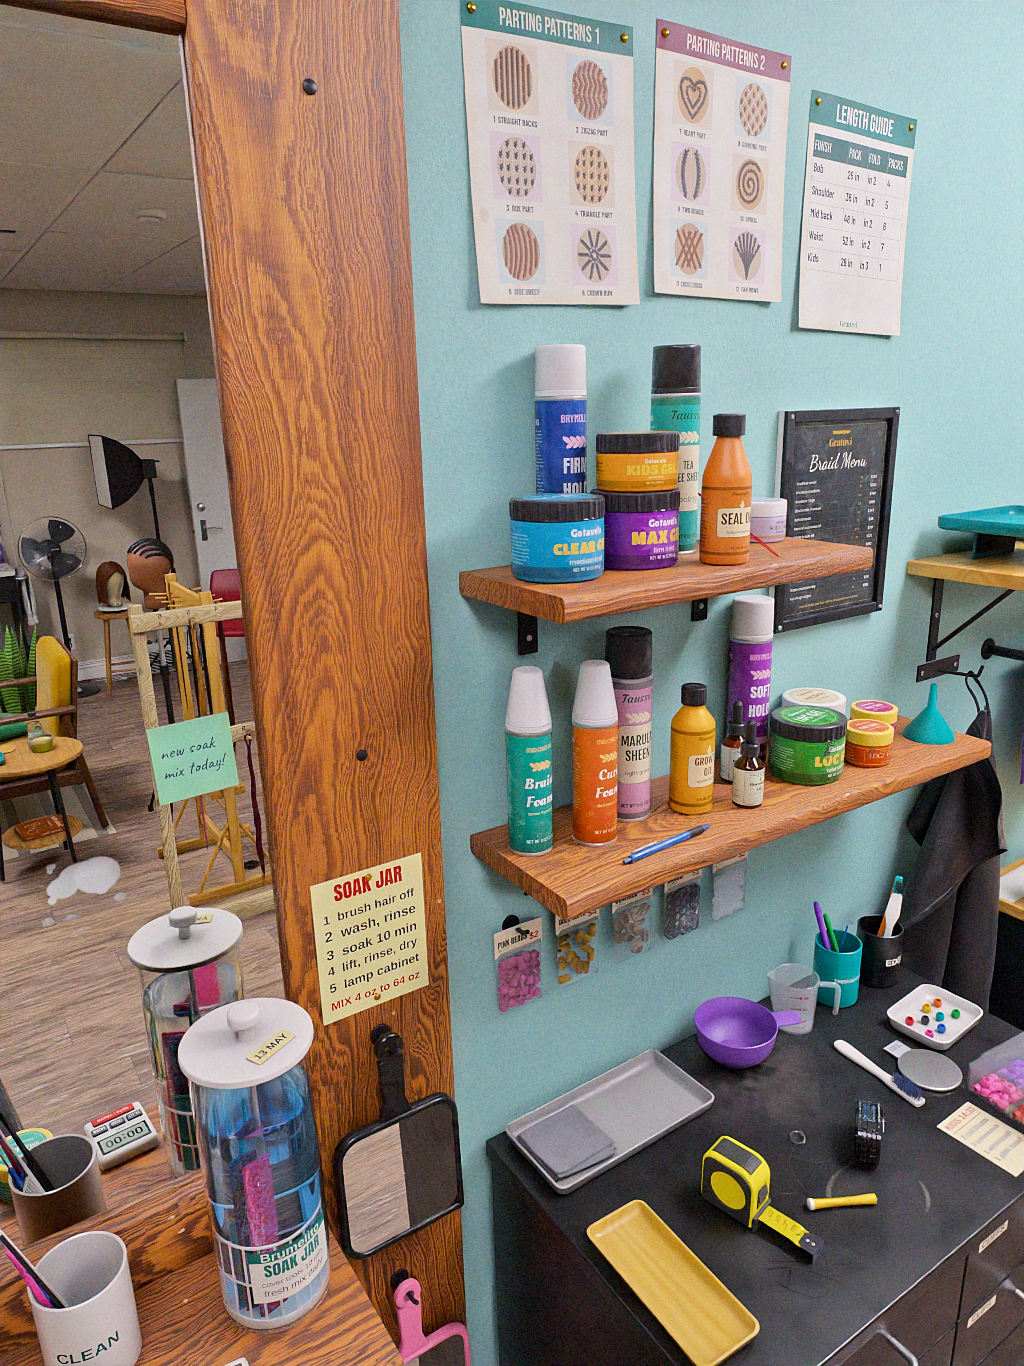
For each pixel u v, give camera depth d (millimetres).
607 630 1107
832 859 1565
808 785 1237
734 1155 1101
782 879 1500
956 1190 1138
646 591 930
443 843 1110
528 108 956
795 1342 960
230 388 814
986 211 1402
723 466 993
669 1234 1073
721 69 1077
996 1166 1172
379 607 940
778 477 1275
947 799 1564
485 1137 1261
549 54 956
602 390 1088
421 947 1066
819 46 1151
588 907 986
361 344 869
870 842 1617
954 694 1658
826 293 1248
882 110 1235
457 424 995
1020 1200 1129
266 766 918
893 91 1238
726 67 1080
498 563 1063
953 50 1284
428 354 958
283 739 915
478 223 951
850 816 1565
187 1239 985
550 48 955
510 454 1039
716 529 1010
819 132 1181
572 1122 1245
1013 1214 1127
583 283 1036
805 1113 1267
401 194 857
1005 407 1545
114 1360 857
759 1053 1317
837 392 1311
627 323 1086
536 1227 1165
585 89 987
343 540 903
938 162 1319
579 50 974
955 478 1512
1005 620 1696
